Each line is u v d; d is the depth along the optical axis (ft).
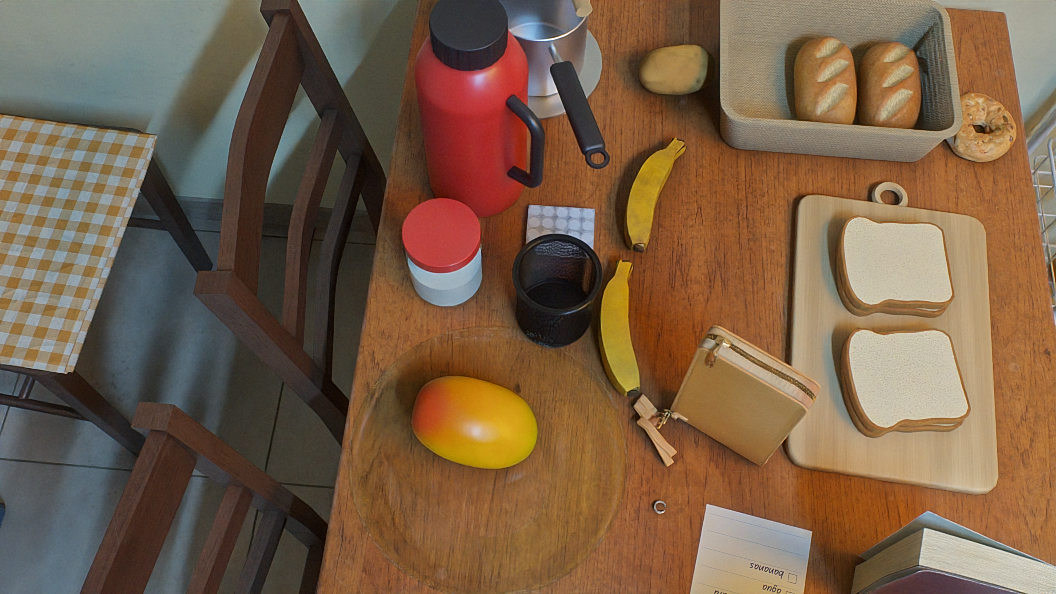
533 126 3.085
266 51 3.446
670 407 3.369
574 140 3.833
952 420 3.226
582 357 3.444
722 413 3.067
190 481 5.760
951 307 3.493
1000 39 4.072
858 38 4.002
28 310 4.579
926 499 3.243
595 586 3.112
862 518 3.214
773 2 3.885
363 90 5.135
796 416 2.790
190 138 5.690
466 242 3.258
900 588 2.828
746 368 2.762
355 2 4.534
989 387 3.366
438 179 3.529
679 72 3.787
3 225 4.775
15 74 5.269
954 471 3.238
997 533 3.198
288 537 5.628
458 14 2.965
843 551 3.168
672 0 4.140
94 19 4.802
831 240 3.604
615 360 3.329
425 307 3.519
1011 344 3.485
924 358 3.316
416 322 3.494
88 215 4.796
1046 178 5.326
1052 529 3.206
